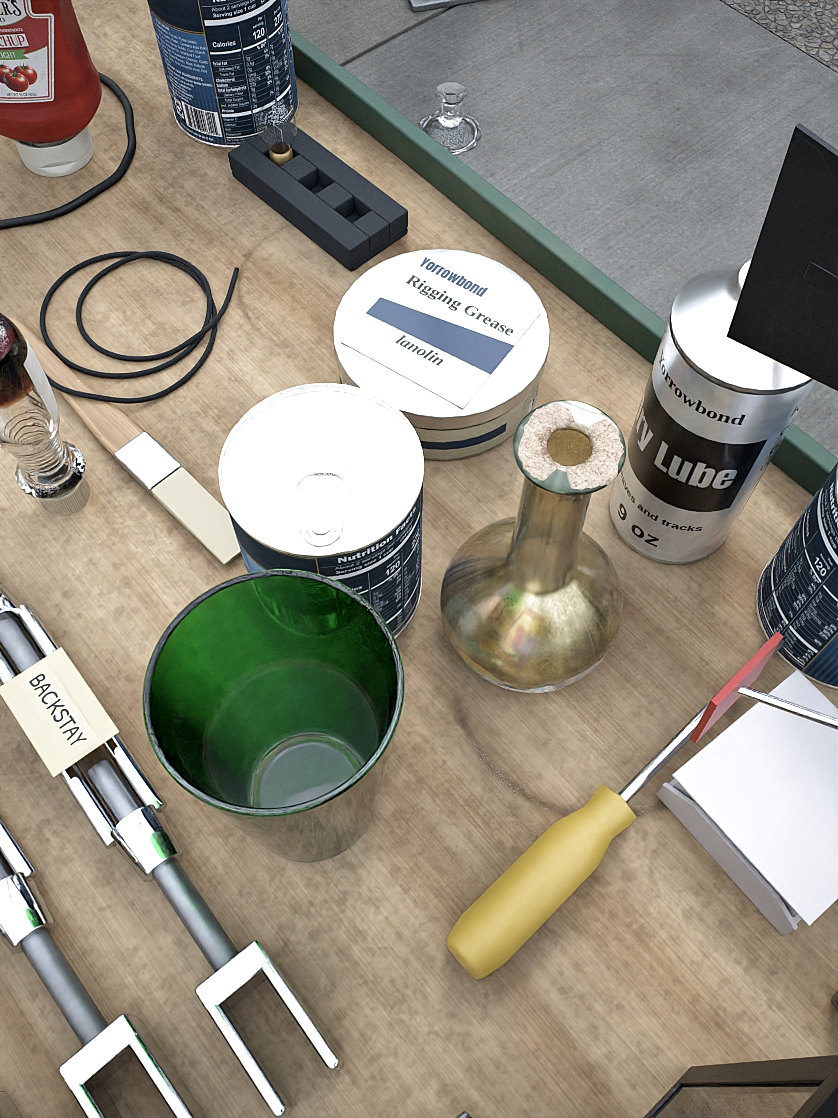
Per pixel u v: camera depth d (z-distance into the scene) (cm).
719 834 43.7
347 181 63.9
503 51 204.2
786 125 193.9
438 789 47.3
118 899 44.8
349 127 69.2
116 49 73.2
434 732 48.6
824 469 53.1
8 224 64.1
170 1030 42.3
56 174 66.6
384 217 62.4
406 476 42.6
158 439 56.7
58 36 58.5
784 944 44.1
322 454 43.2
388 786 47.3
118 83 71.4
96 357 59.5
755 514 54.5
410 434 43.6
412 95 197.6
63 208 64.7
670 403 43.1
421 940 44.1
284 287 62.2
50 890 45.0
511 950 41.9
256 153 65.1
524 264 63.2
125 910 44.6
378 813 46.7
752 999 43.0
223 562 52.4
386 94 197.7
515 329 54.6
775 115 195.2
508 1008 42.8
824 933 44.3
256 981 41.9
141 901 44.8
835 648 46.7
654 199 184.1
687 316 40.6
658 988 43.2
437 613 51.6
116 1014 42.6
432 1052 42.0
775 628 49.8
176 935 44.1
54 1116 40.8
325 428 43.8
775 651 49.1
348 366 53.5
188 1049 42.0
